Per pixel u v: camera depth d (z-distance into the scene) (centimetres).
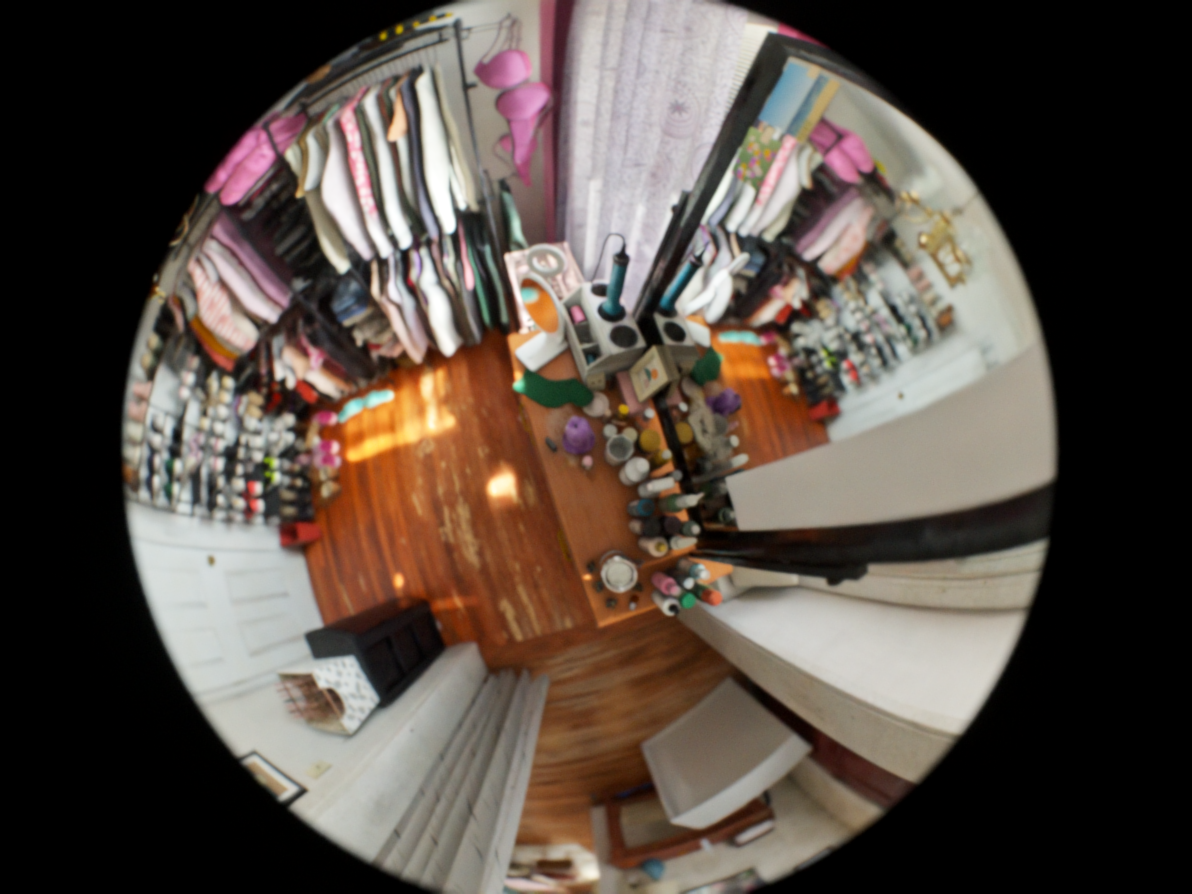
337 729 37.0
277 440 119.0
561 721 128.3
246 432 90.2
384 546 146.4
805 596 76.5
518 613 144.4
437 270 114.3
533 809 99.6
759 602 90.8
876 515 24.2
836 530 31.2
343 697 47.0
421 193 60.2
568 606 147.2
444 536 151.2
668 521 64.8
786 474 40.9
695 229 44.1
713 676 139.1
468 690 104.1
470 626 140.3
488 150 81.8
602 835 69.2
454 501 156.1
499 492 159.0
